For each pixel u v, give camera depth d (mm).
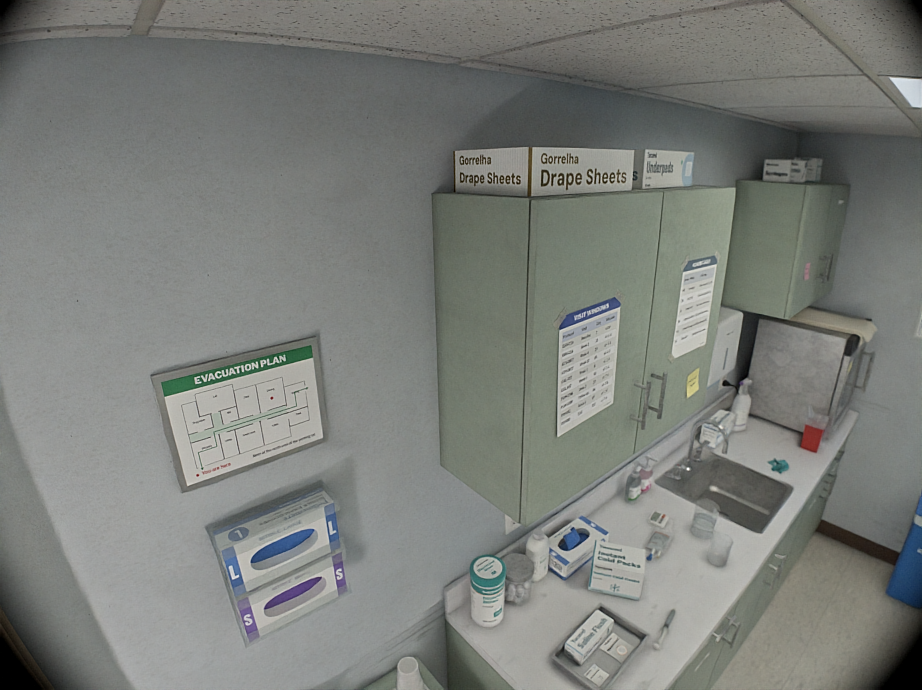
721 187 1342
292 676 1146
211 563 942
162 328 791
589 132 1369
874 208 2324
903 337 2330
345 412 1069
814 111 1578
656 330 1236
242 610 929
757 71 986
